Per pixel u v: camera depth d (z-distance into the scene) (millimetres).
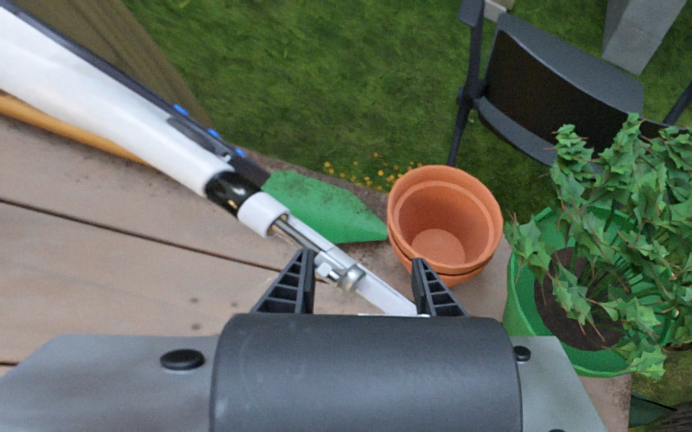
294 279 170
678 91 2137
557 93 897
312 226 546
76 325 460
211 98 1325
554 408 120
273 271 528
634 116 387
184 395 93
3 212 468
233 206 186
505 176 1661
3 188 472
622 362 524
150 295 480
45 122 472
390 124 1522
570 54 1296
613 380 684
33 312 455
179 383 95
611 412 671
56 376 91
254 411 77
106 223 484
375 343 91
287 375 81
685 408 1572
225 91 1343
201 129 193
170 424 87
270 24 1435
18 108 468
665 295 380
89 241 477
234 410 76
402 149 1521
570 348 517
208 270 503
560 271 381
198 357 99
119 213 489
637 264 349
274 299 155
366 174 1454
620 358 529
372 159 1472
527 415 115
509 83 964
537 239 394
